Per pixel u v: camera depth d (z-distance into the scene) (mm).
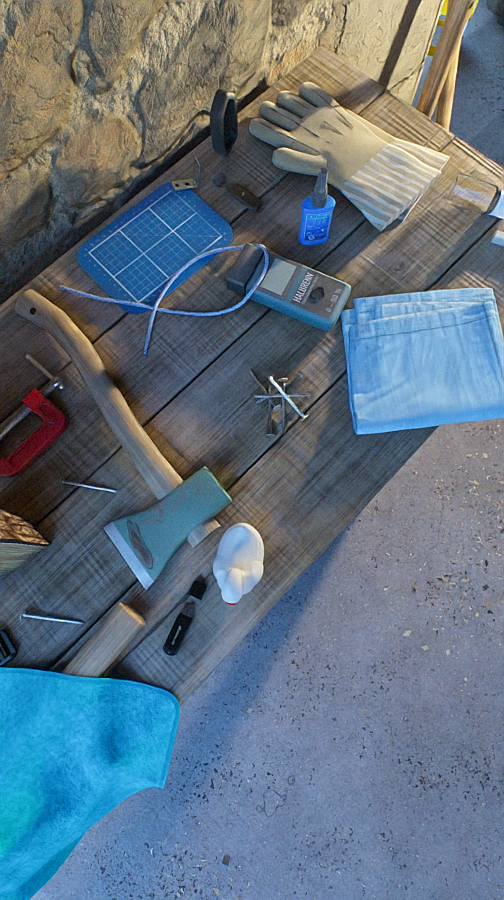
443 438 1386
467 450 1376
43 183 585
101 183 638
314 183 654
